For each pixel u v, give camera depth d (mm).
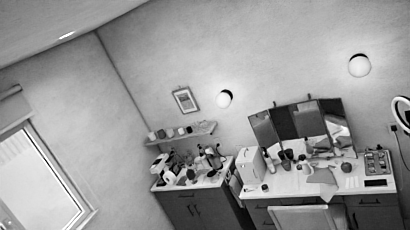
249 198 2664
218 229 3119
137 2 2196
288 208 2122
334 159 2600
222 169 2918
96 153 2752
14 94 2197
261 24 2339
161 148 3485
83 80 2789
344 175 2385
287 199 2521
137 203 3049
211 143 3143
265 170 2846
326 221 2048
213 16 2461
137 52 2946
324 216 2024
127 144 3092
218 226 3094
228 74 2667
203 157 3068
